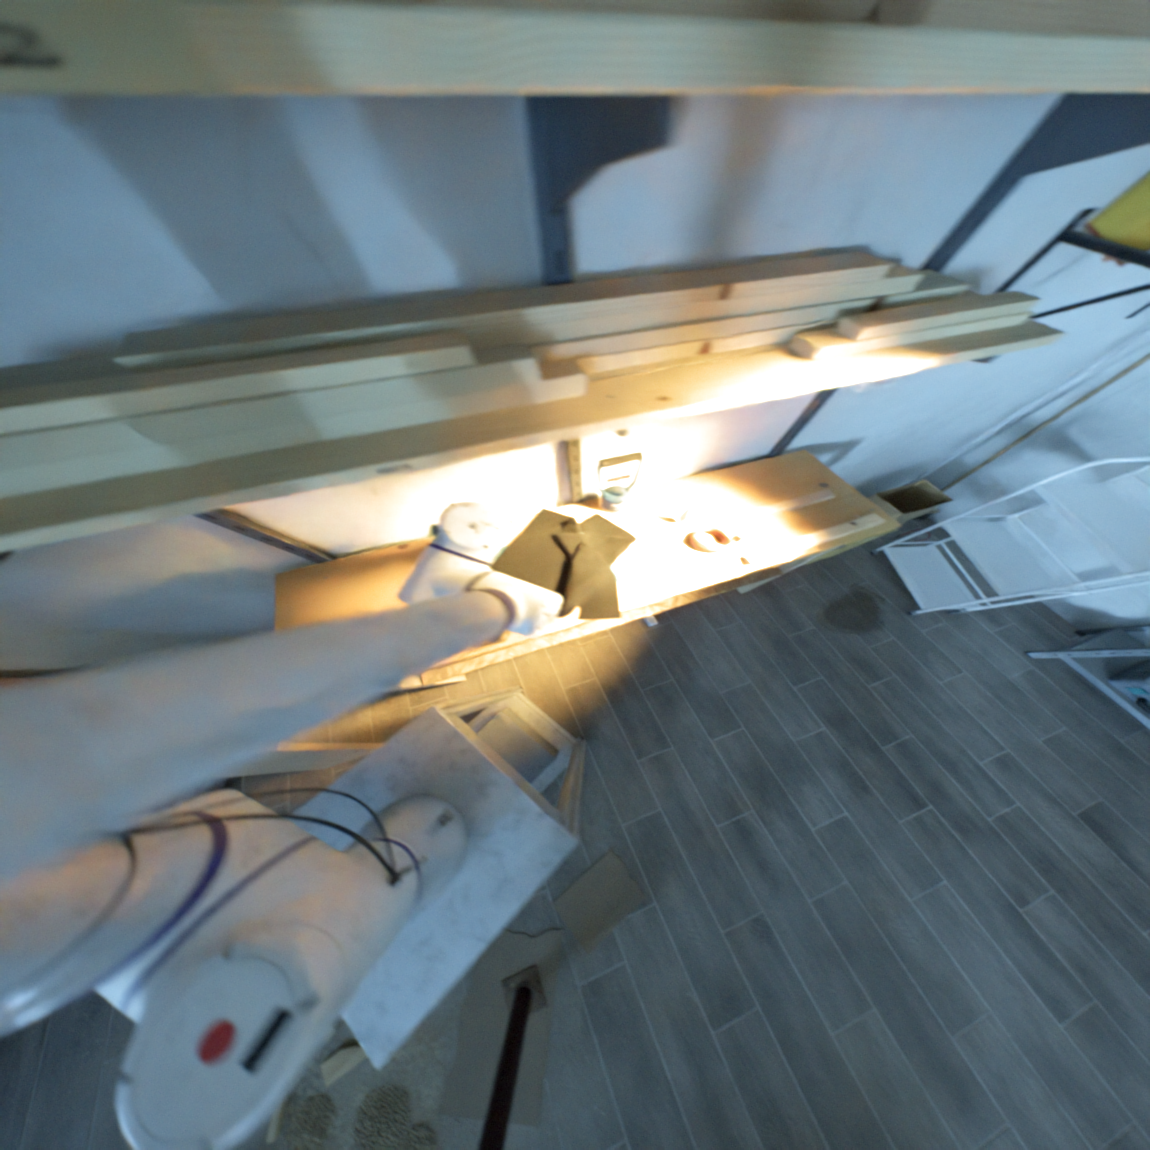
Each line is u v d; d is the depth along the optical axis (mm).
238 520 553
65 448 265
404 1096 829
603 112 199
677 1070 858
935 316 435
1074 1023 909
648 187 328
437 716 613
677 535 798
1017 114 367
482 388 332
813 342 426
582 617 678
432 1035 882
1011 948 983
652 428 690
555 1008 910
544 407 371
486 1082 842
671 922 1002
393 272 328
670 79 155
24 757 90
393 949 455
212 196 253
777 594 1610
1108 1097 845
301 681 155
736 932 993
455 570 425
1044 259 585
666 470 875
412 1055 865
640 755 1237
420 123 252
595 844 1098
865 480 1559
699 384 400
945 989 939
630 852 1088
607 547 766
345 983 287
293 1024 253
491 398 349
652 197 336
